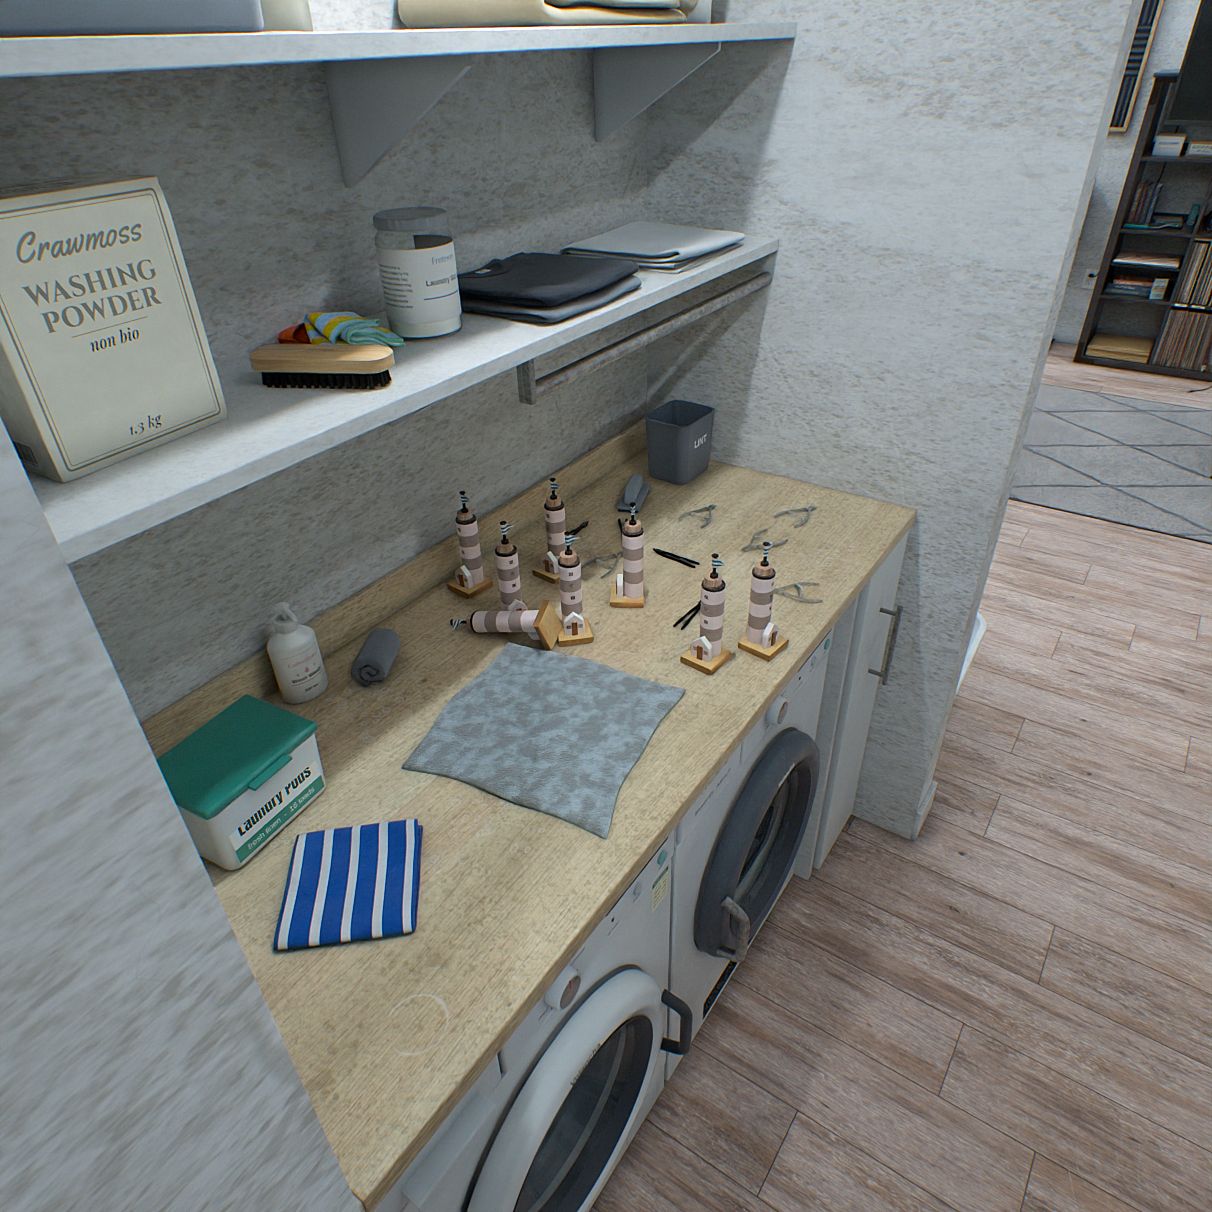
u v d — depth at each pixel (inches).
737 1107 64.55
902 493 67.88
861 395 65.90
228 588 46.73
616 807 42.38
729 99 60.90
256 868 39.87
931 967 73.69
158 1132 11.70
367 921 36.77
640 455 77.78
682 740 46.27
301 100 41.66
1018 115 51.72
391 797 43.38
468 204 52.67
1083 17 47.85
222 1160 12.99
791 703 61.36
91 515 28.66
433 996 34.27
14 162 32.83
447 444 57.67
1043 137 51.53
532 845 40.54
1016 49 50.24
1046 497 145.27
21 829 8.77
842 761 74.45
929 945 75.46
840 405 67.28
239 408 36.78
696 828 51.92
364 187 46.12
